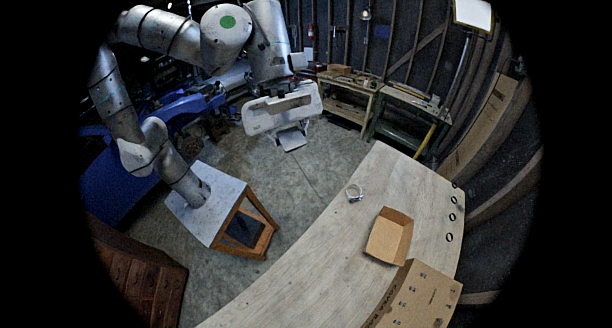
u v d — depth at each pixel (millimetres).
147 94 2652
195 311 514
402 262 307
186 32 163
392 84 1453
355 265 365
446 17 754
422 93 1301
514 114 204
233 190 582
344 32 2011
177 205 502
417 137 1669
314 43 2491
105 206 416
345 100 2221
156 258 533
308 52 2771
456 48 962
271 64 232
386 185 571
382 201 520
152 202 1217
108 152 451
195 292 650
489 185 357
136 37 90
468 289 165
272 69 237
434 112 1092
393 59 1792
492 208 252
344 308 268
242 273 872
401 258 326
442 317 123
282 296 301
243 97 3282
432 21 971
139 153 209
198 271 803
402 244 372
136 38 92
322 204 1346
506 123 263
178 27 144
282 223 1216
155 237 907
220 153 1874
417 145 1554
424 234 397
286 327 226
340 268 363
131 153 189
